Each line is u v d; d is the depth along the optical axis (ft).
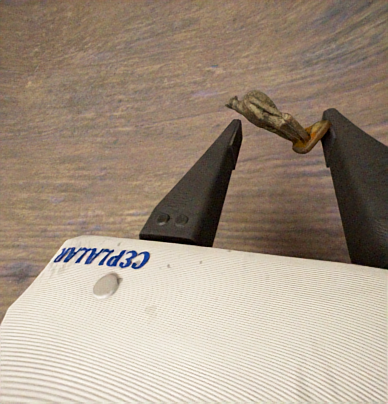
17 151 1.138
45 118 1.153
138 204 0.800
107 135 0.963
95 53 1.177
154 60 1.011
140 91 0.979
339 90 0.680
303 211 0.610
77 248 0.189
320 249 0.569
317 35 0.763
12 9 1.439
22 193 1.031
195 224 0.210
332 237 0.568
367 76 0.667
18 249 0.928
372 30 0.705
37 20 1.376
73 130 1.052
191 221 0.212
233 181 0.705
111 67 1.102
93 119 1.028
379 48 0.682
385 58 0.668
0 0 1.471
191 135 0.815
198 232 0.207
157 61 1.002
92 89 1.100
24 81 1.290
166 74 0.957
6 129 1.214
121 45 1.125
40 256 0.879
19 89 1.282
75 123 1.063
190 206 0.228
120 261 0.165
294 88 0.733
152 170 0.826
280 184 0.653
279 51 0.797
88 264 0.171
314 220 0.594
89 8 1.274
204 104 0.838
